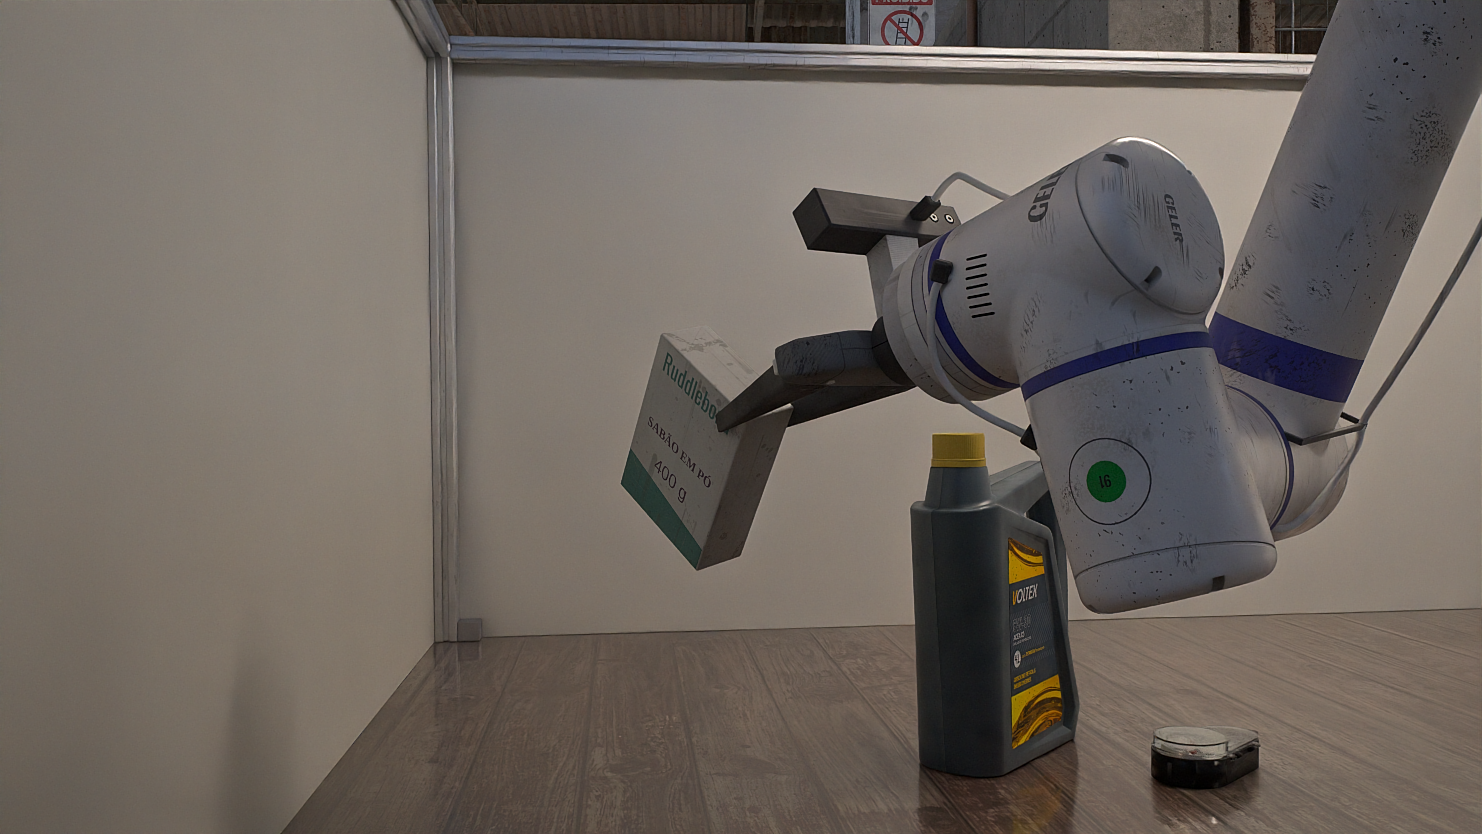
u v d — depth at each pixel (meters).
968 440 1.036
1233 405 0.646
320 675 1.032
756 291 1.711
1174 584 0.587
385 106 1.344
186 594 0.720
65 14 0.571
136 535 0.647
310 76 1.020
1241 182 1.783
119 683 0.623
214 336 0.774
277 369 0.914
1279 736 1.148
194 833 0.729
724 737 1.163
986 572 1.021
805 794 0.991
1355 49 0.654
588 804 0.971
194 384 0.737
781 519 1.719
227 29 0.806
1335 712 1.234
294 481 0.957
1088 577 0.620
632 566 1.698
